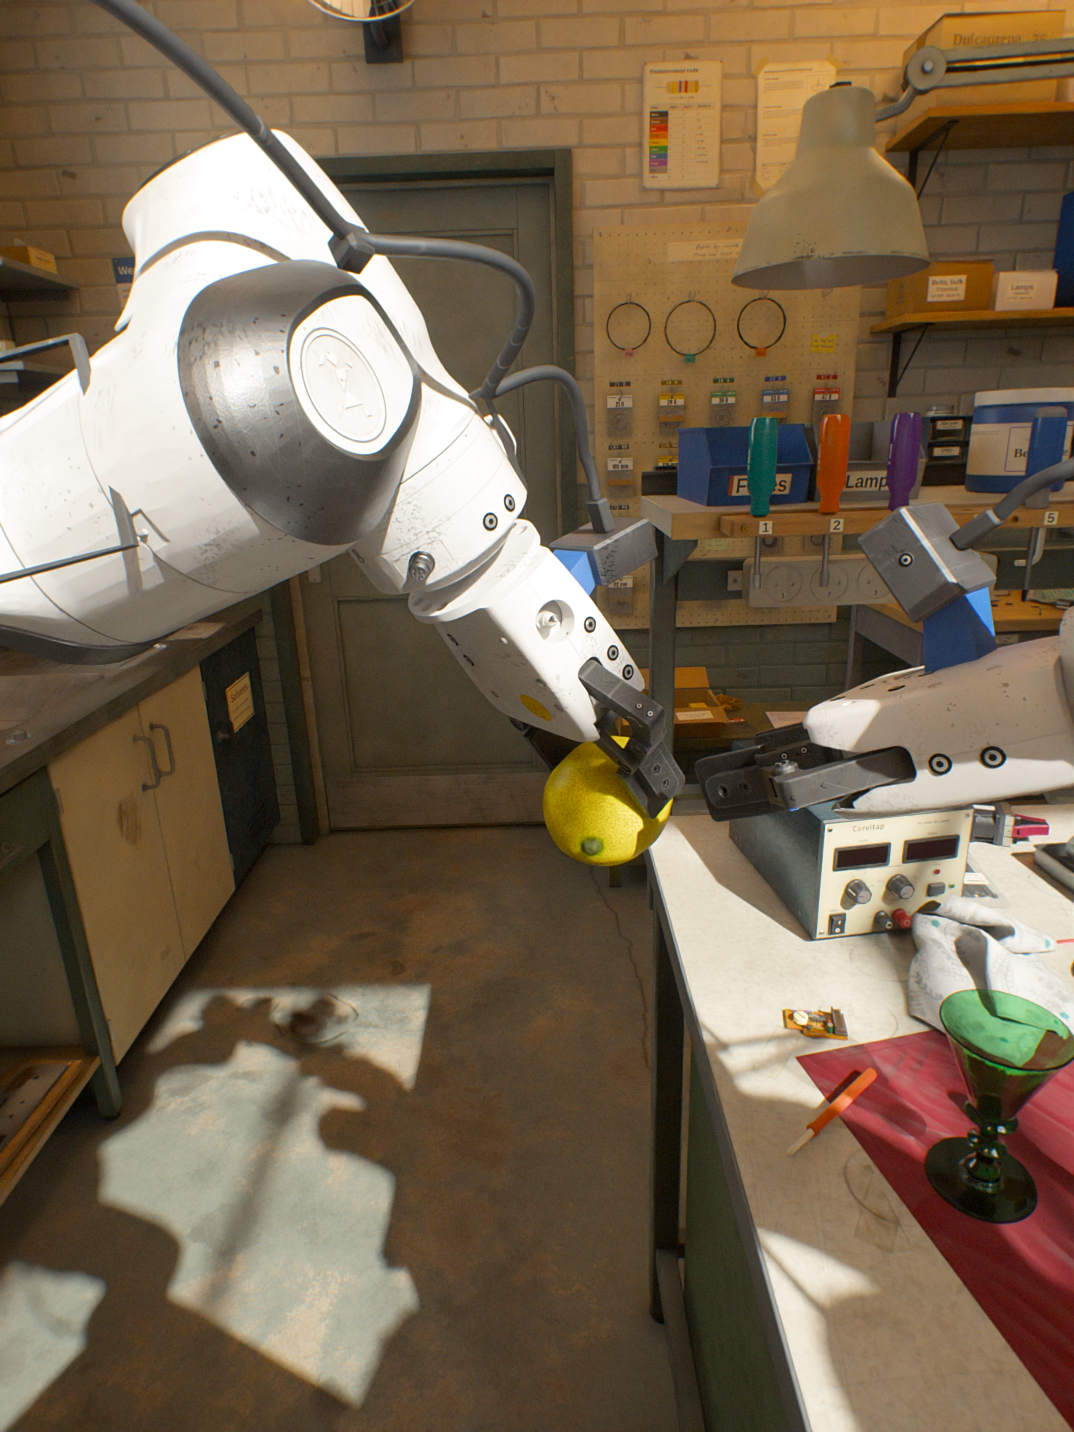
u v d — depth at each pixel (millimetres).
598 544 440
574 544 453
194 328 244
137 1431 1203
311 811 2922
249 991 2169
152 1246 1482
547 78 2262
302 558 283
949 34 2021
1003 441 843
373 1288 1395
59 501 273
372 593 2778
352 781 2983
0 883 1633
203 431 243
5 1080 1618
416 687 2889
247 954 2327
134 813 1873
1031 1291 494
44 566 263
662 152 2309
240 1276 1423
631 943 2317
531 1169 1612
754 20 2221
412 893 2612
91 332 2457
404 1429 1194
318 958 2298
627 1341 1300
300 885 2683
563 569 402
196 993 2168
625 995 2103
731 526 734
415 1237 1482
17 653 2200
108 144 2311
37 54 2249
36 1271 1444
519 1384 1246
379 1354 1294
